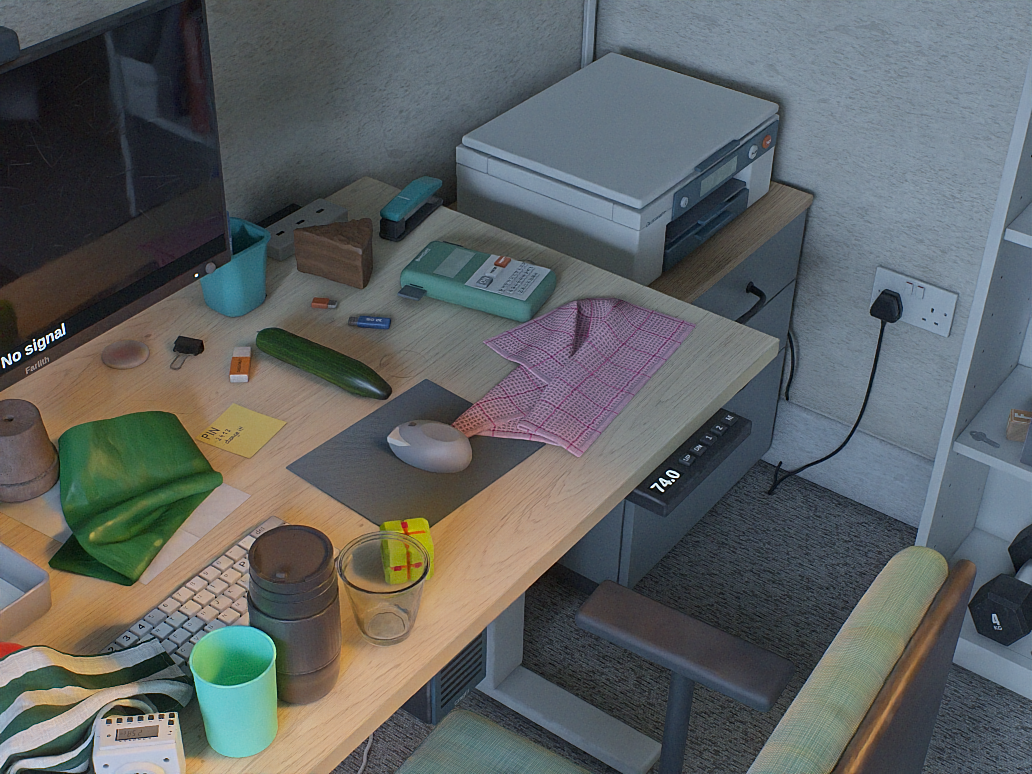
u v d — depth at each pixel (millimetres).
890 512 2771
